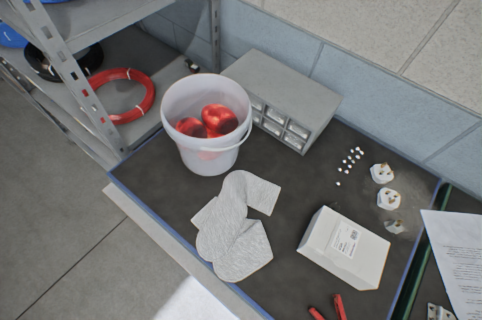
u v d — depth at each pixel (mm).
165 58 1043
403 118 649
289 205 615
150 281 1388
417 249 619
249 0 700
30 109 1941
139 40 1092
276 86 666
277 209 608
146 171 637
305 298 513
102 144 1245
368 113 703
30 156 1733
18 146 1767
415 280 550
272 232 578
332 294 520
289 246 564
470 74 499
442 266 563
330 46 642
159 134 698
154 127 864
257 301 504
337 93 668
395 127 680
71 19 520
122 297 1340
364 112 709
